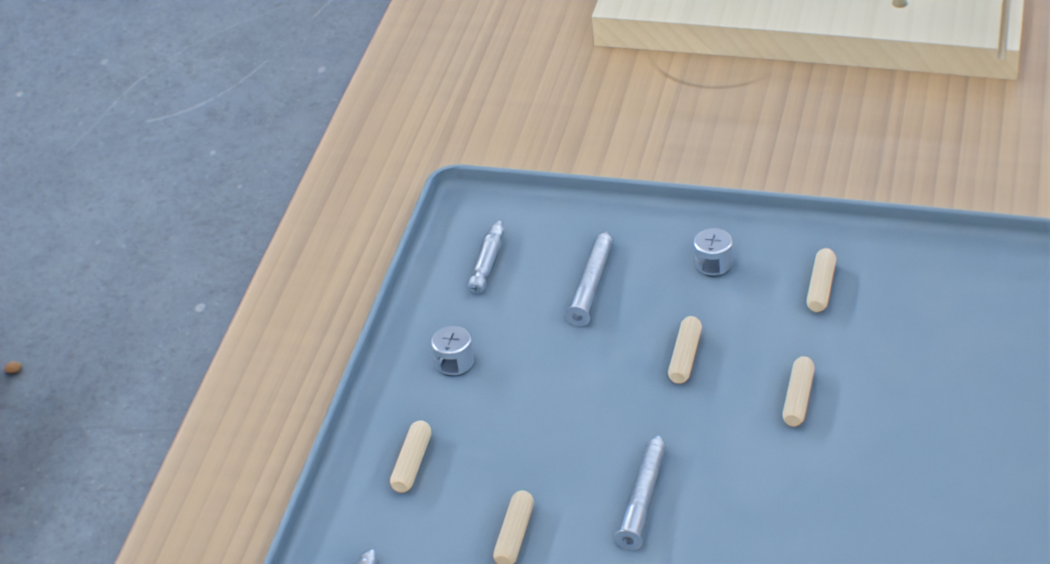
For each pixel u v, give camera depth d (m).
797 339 0.763
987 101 0.863
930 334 0.758
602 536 0.701
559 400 0.751
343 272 0.818
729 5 0.903
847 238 0.802
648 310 0.782
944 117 0.857
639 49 0.911
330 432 0.743
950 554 0.680
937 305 0.769
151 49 2.452
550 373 0.761
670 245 0.808
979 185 0.823
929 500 0.698
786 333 0.766
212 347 2.051
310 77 2.376
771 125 0.863
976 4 0.889
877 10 0.891
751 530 0.696
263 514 0.726
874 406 0.734
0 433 1.986
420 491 0.724
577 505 0.712
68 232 2.208
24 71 2.445
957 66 0.875
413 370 0.769
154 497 0.736
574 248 0.812
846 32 0.881
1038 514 0.688
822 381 0.745
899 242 0.797
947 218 0.797
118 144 2.317
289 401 0.767
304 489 0.720
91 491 1.918
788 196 0.810
